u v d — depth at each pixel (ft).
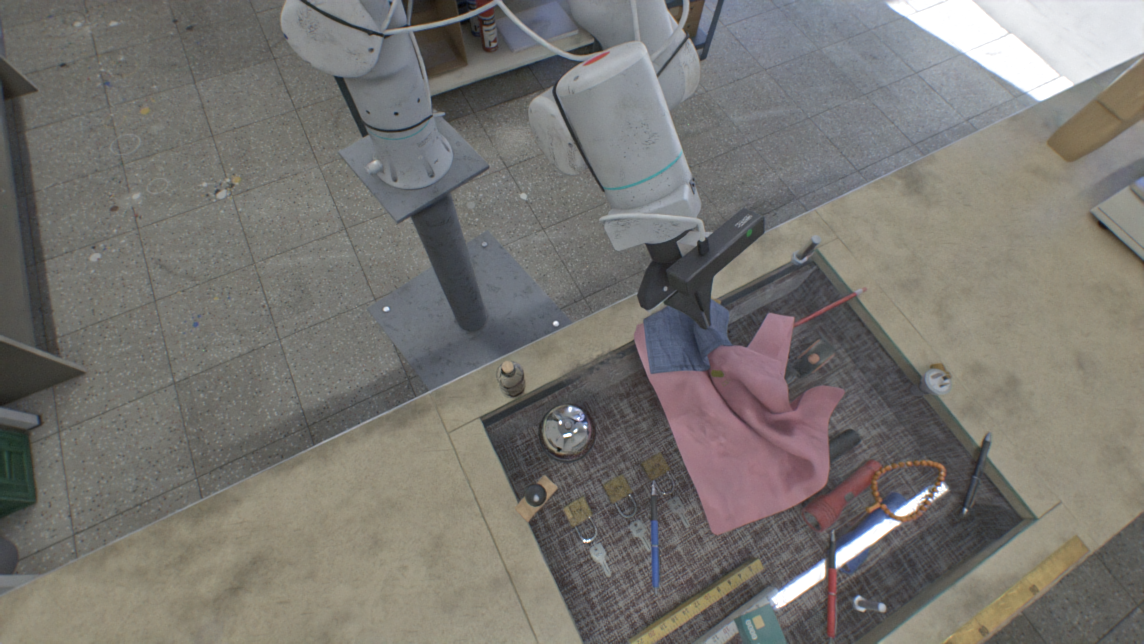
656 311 2.790
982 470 2.502
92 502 4.964
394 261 6.231
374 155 3.440
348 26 2.151
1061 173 3.366
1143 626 5.010
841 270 2.963
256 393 5.482
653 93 1.673
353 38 2.209
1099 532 2.433
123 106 6.993
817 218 3.108
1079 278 3.029
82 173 6.513
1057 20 8.050
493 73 6.755
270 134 6.930
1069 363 2.794
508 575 2.229
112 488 5.024
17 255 5.497
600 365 2.643
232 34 7.669
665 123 1.730
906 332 2.819
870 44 8.350
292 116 7.079
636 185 1.782
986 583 2.314
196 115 6.996
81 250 6.067
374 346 5.767
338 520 2.278
